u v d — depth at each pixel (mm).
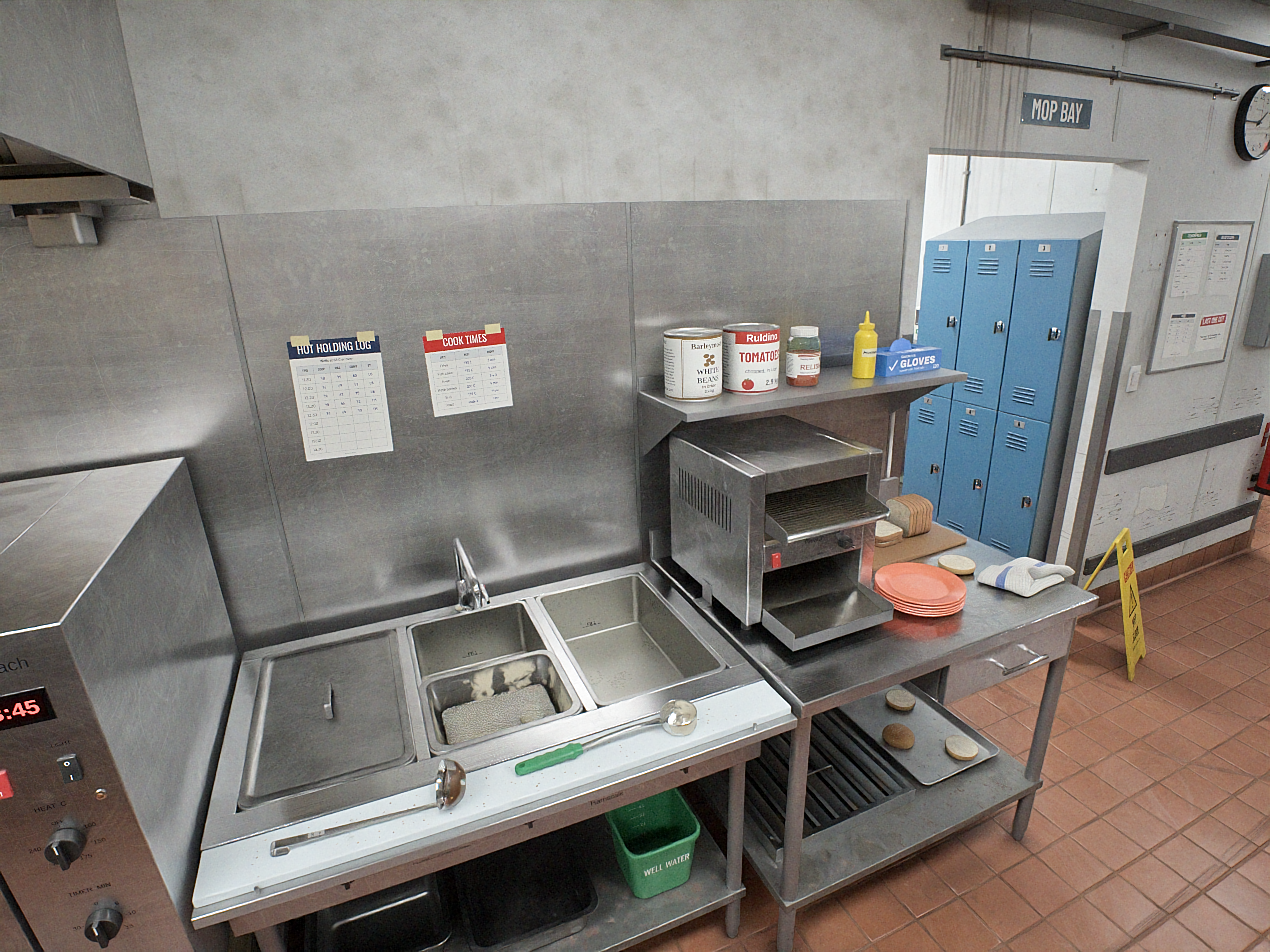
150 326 1426
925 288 3681
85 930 902
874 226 2085
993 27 2048
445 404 1729
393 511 1759
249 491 1605
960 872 1947
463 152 1575
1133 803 2138
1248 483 3572
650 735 1332
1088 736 2449
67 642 811
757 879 1968
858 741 2098
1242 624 3068
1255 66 2605
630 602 2007
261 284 1488
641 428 1973
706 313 1946
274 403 1571
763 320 2027
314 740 1351
